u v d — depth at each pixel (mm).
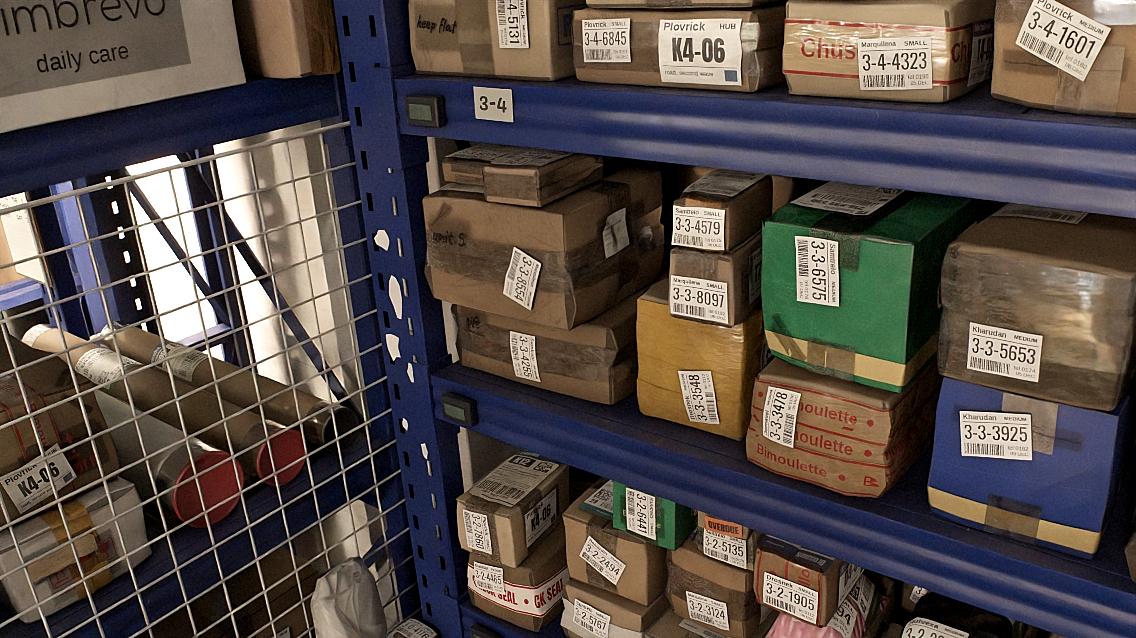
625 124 831
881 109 686
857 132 705
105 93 901
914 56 680
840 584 910
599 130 851
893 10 684
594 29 845
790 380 838
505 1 891
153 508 1183
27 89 840
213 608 1463
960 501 778
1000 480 747
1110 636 714
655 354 953
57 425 993
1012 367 698
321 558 2455
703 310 852
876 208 809
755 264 859
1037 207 756
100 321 2600
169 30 940
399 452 1223
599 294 986
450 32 954
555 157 952
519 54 904
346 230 1227
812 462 838
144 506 1188
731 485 901
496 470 1234
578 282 950
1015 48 641
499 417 1076
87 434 1025
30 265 1739
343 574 1239
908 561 806
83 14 865
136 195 1887
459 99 946
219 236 2023
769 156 757
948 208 809
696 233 818
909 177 691
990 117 641
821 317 804
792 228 792
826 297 789
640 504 1038
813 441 829
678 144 807
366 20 984
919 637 905
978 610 920
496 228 970
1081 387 674
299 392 1354
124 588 1049
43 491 987
